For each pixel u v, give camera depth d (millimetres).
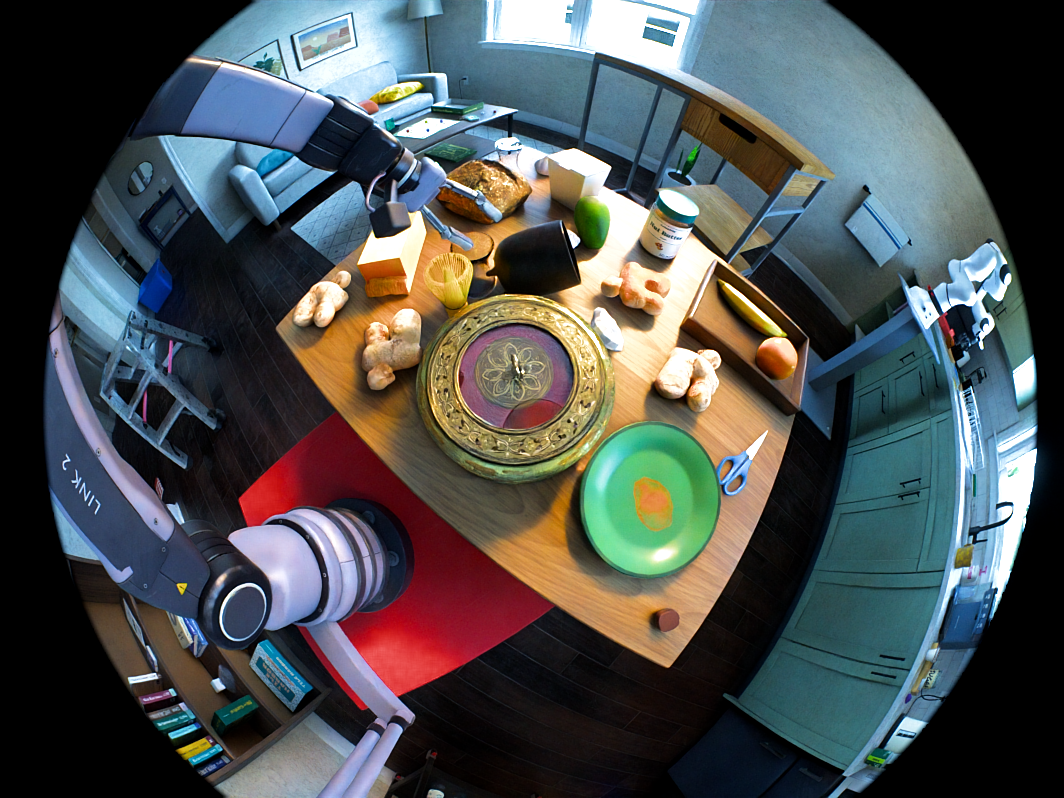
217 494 930
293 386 1141
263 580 164
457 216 500
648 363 429
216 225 1231
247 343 1187
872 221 838
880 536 647
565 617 962
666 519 358
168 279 1241
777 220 1496
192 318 1214
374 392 386
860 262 1156
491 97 1914
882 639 334
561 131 1969
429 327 421
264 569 184
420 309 430
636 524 354
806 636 704
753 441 405
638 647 308
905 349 852
